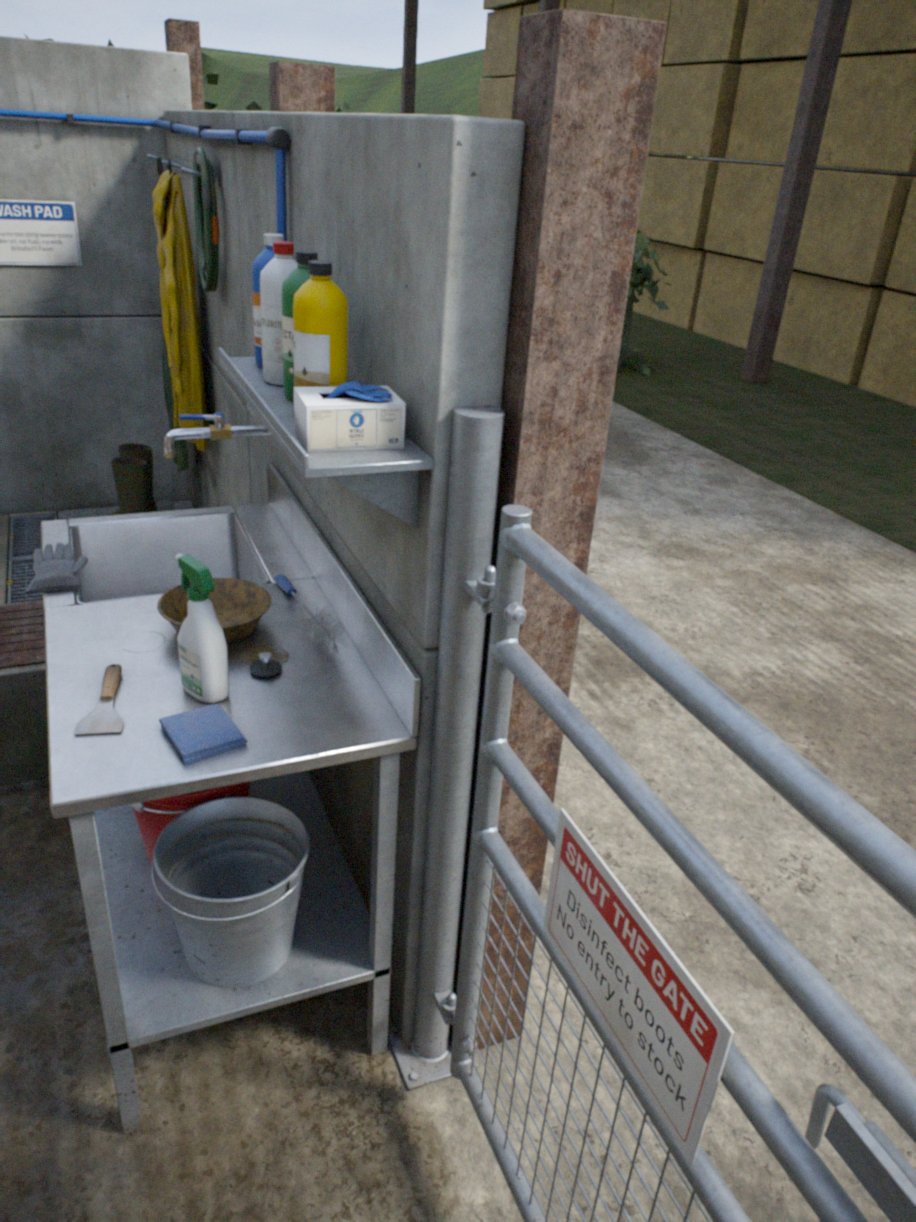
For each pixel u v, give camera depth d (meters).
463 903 1.824
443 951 1.807
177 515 2.409
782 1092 1.953
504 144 1.201
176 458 3.988
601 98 1.156
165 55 3.535
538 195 1.199
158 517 2.391
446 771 1.600
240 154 2.366
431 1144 1.804
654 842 2.633
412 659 1.590
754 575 4.364
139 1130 1.792
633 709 3.252
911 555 4.716
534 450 1.355
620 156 1.200
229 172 2.540
